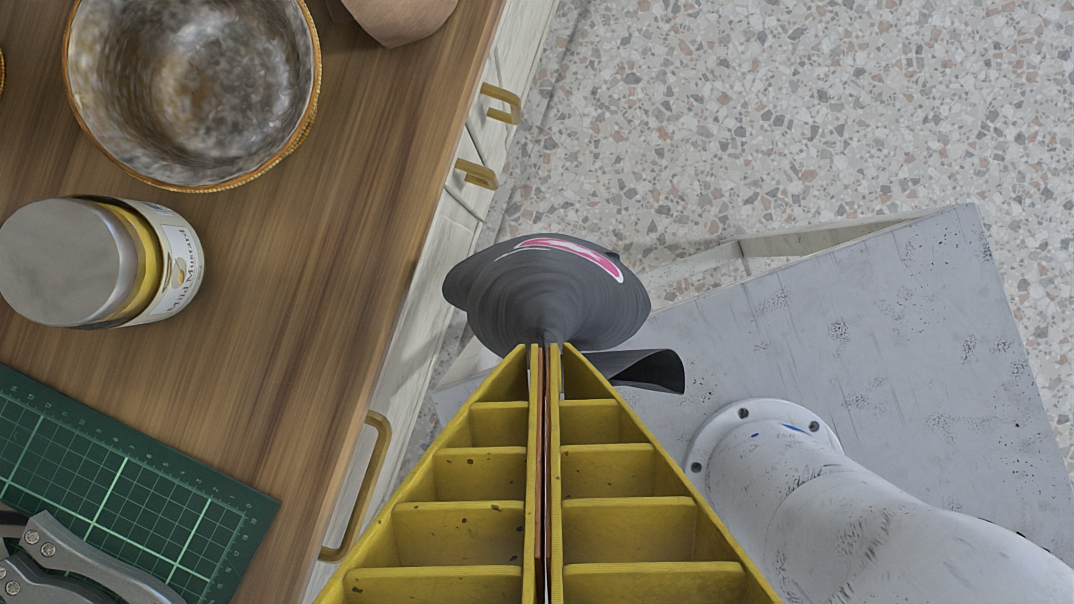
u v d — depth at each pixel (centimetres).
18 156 41.1
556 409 16.6
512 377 18.8
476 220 110.4
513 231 127.2
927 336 59.0
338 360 41.6
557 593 12.3
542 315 23.0
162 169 34.4
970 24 126.3
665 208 127.2
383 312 41.5
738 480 50.9
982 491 59.5
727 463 54.2
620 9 126.0
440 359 127.9
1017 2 126.2
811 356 59.0
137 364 41.5
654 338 58.9
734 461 53.3
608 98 126.5
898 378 59.1
